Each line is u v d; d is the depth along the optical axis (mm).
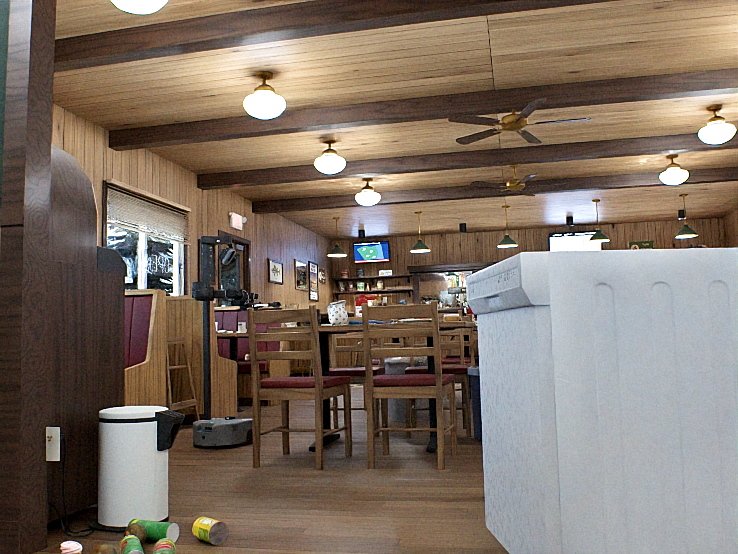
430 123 6321
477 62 4919
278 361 7118
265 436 4705
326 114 5771
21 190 2184
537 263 1573
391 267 13458
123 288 2865
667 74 5207
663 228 12442
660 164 8117
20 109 2214
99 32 4225
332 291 13625
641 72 5171
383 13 3834
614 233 12618
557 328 1565
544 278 1570
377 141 6855
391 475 3256
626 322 1581
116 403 2769
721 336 1600
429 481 3092
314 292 12354
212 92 5347
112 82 5054
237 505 2735
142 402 4500
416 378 3489
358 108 5715
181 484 3165
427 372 4448
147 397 4565
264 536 2288
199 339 5509
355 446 4163
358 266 13601
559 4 3734
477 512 2519
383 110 5667
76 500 2477
